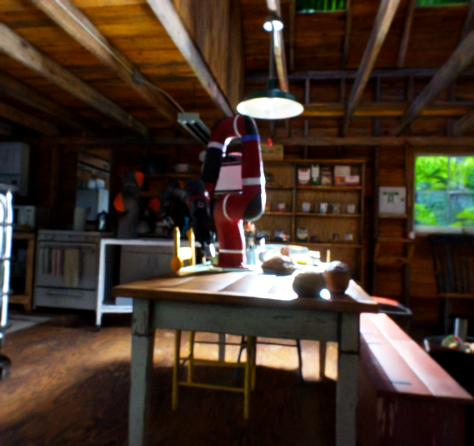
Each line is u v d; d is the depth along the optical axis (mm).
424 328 4607
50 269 4646
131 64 3343
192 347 2594
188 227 4954
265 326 1414
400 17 4477
